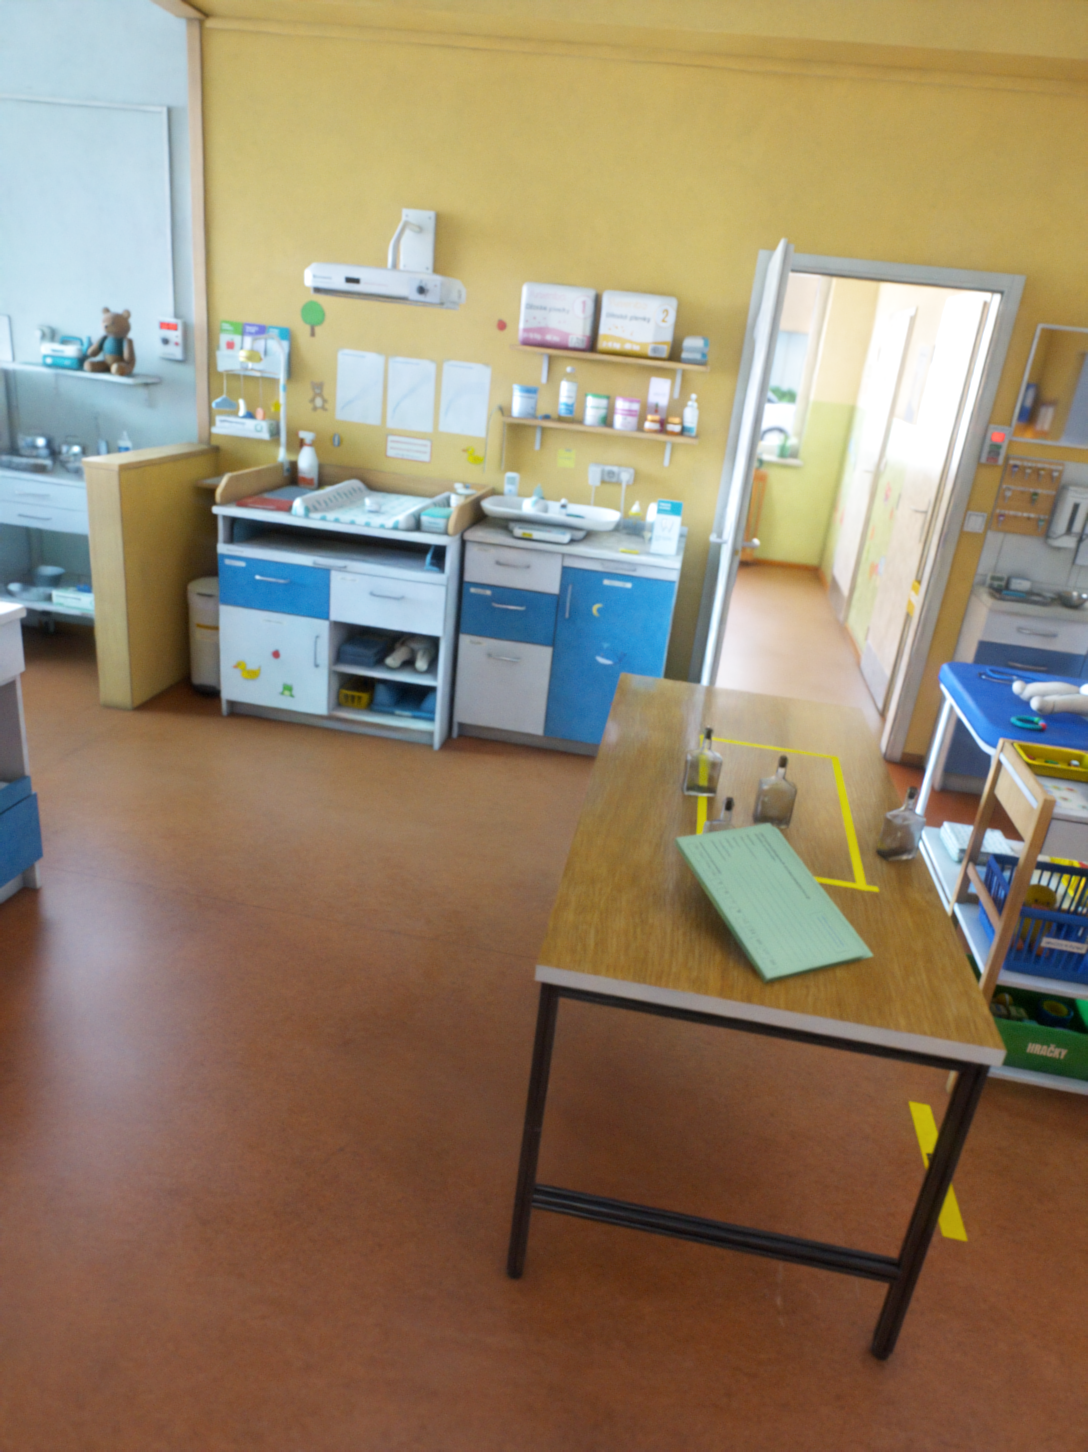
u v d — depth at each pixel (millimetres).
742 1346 1764
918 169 3698
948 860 3165
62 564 4879
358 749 4020
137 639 4123
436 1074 2323
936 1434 1653
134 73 4032
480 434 4313
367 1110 2195
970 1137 2313
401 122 3932
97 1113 2107
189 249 4242
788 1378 1717
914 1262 1685
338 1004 2522
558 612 3943
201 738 3960
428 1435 1567
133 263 4303
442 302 3718
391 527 3769
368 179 4026
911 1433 1650
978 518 4085
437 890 3080
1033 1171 2233
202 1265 1801
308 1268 1818
